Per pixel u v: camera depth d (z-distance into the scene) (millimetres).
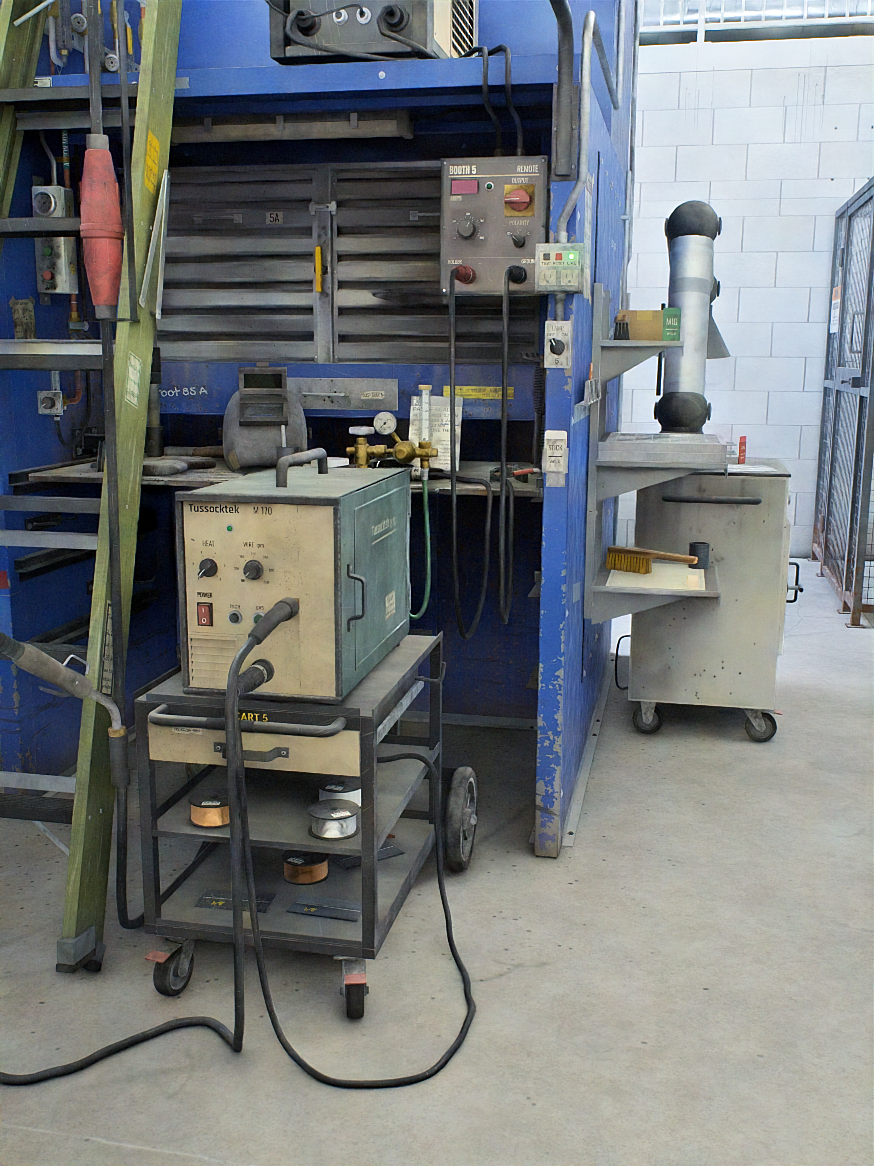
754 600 3650
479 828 3084
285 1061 2067
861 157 6696
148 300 2571
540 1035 2152
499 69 2565
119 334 2467
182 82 2711
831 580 6172
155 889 2234
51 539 2549
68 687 2071
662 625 3724
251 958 2417
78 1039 2129
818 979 2352
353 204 3291
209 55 3733
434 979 2341
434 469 3072
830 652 4931
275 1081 2011
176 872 2811
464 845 2881
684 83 6810
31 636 3185
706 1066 2062
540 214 2743
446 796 2798
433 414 3286
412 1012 2224
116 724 2183
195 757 2156
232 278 3361
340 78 2638
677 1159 1823
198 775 2469
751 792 3351
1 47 2652
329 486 2212
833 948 2475
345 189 3247
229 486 2200
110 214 2113
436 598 3897
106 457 2221
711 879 2795
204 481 3011
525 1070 2047
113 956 2420
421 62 2596
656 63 6819
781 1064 2069
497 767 3538
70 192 3098
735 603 3664
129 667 3769
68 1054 2083
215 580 2109
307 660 2103
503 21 3535
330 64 2636
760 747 3735
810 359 6962
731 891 2733
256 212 3310
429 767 2524
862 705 4190
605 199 3351
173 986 2266
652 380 7170
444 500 3826
